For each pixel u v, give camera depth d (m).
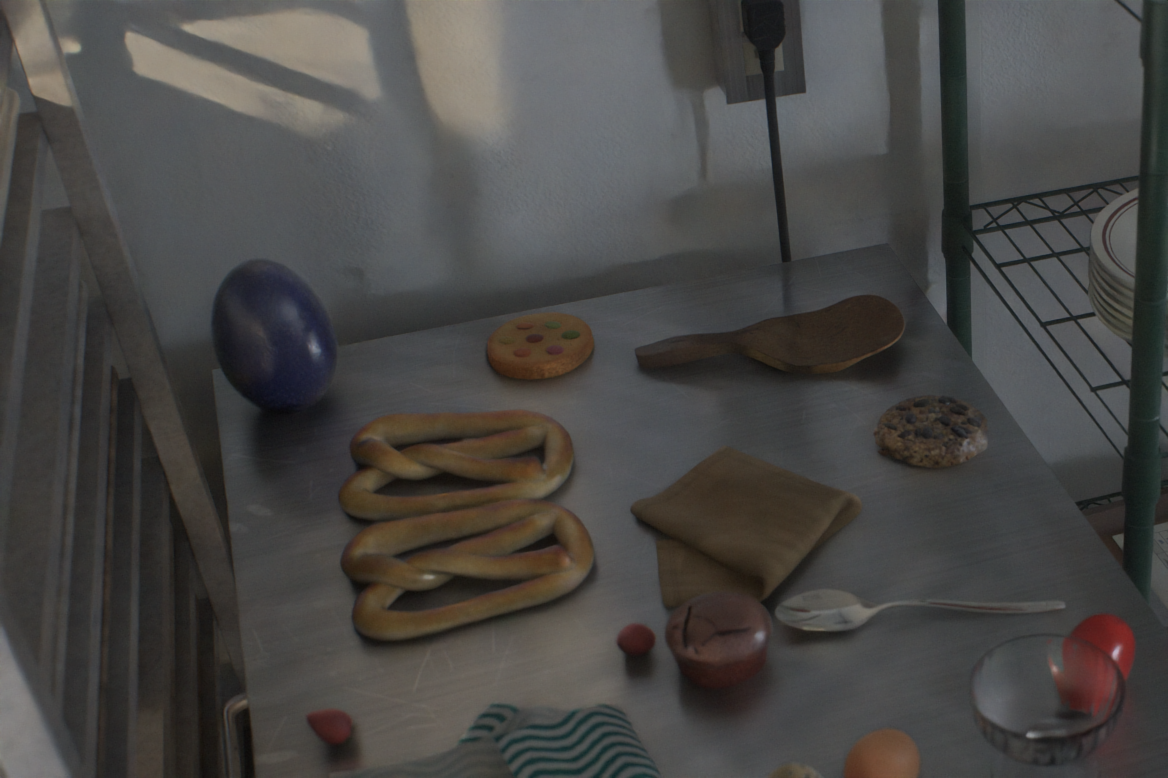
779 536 1.323
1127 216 1.572
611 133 1.597
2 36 1.248
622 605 1.282
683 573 1.307
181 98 1.448
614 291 1.685
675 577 1.303
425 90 1.515
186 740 1.360
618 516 1.364
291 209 1.531
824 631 1.261
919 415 1.443
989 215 1.724
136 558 1.303
